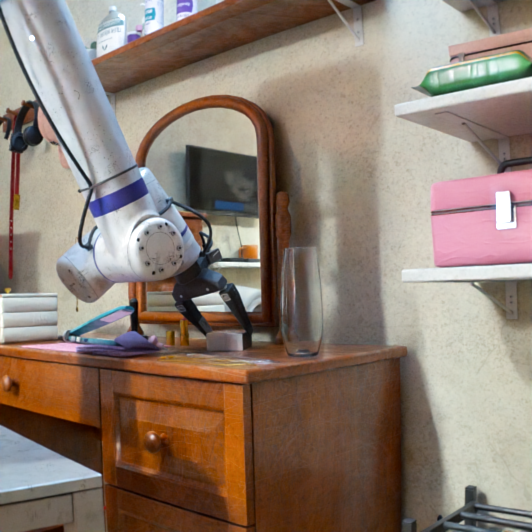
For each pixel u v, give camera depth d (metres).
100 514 0.791
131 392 1.197
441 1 1.303
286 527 1.067
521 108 1.010
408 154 1.356
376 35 1.408
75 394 1.322
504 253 0.988
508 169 1.209
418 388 1.332
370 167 1.417
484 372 1.238
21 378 1.476
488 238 1.006
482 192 1.013
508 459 1.199
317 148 1.511
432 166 1.319
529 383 1.178
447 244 1.057
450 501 1.275
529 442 1.174
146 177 1.228
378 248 1.402
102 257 1.115
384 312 1.389
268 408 1.050
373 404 1.261
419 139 1.339
